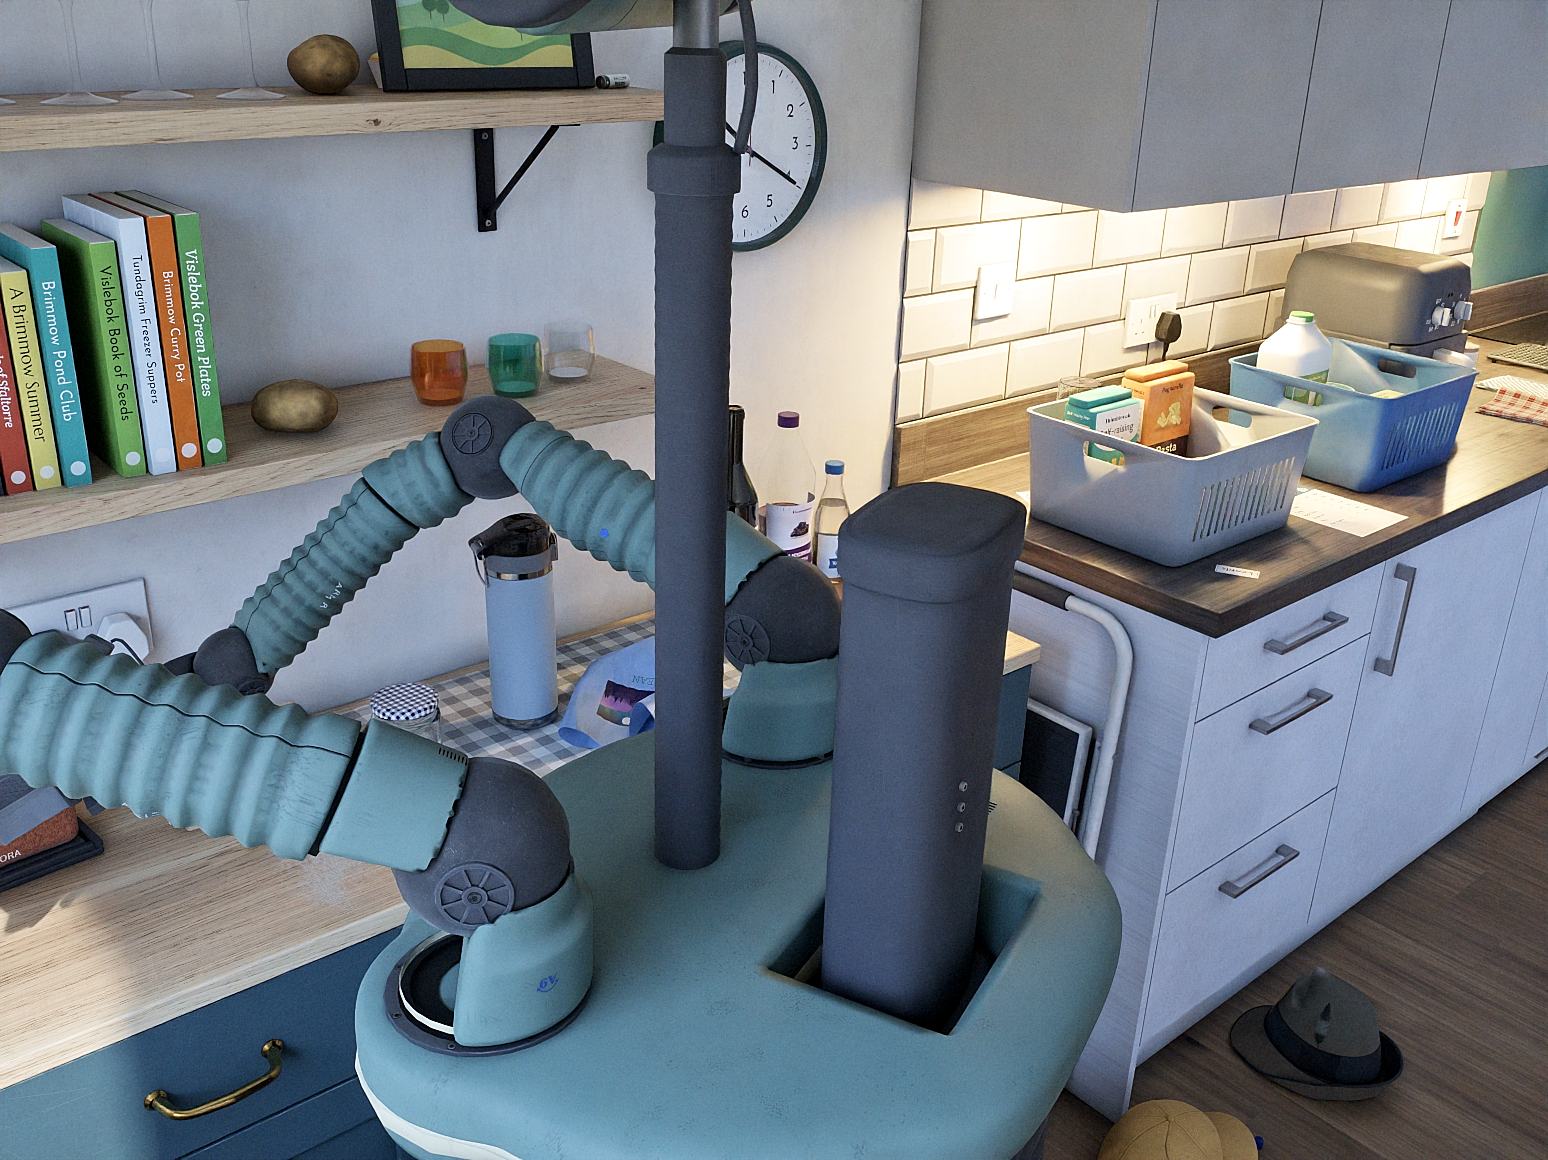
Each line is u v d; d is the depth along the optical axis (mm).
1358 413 2313
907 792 871
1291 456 2116
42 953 1293
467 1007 836
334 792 802
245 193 1486
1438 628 2472
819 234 2036
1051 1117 2262
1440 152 2376
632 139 1779
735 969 935
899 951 916
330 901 1383
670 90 840
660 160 846
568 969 863
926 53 2040
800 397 2114
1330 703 2264
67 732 779
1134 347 2628
